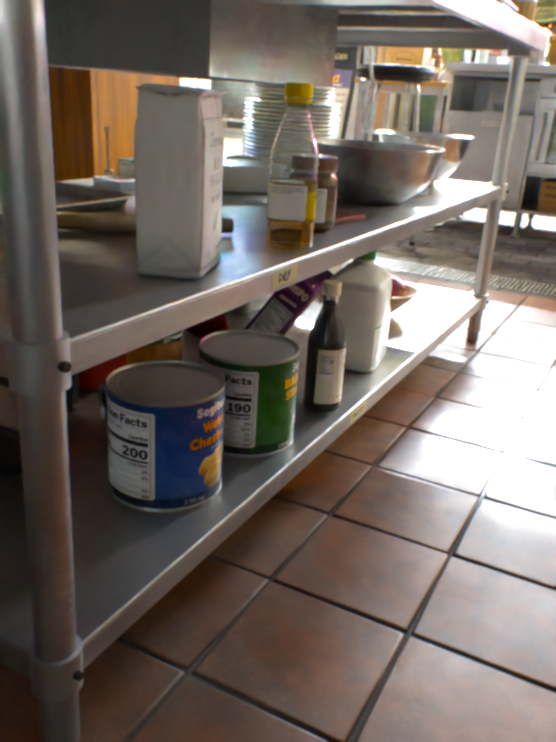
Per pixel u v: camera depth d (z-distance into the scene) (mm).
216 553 1090
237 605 982
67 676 679
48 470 602
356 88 4702
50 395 580
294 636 934
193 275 798
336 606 998
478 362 1985
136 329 670
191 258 791
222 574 1043
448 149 1739
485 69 3730
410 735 803
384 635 947
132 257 888
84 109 2335
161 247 790
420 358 1617
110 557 834
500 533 1191
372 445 1463
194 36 1206
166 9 1216
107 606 756
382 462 1400
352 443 1466
